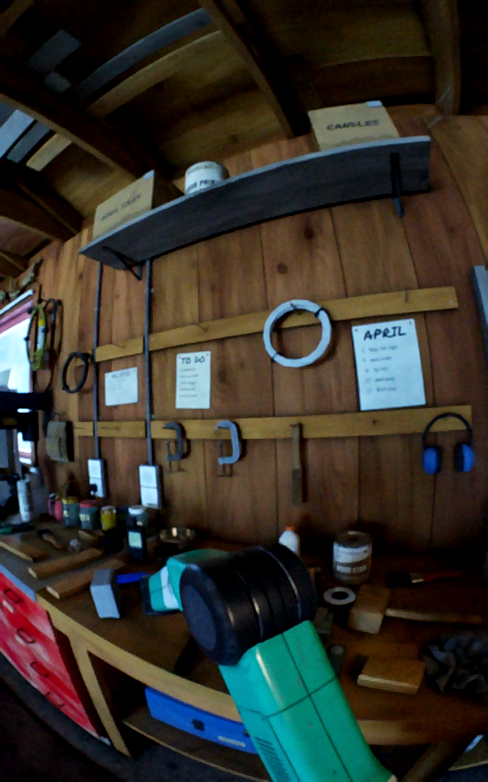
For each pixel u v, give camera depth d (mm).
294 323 985
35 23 475
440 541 734
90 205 1695
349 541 730
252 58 616
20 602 724
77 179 1487
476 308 716
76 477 1526
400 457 825
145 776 486
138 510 1111
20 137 1128
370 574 714
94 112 925
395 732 212
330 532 911
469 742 158
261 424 1025
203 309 1179
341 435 898
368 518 857
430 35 418
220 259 1153
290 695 154
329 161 707
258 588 207
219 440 1122
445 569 626
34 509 1261
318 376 962
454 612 411
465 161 681
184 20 521
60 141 1050
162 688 449
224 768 439
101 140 1024
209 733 572
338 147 686
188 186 971
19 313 2071
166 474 1232
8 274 2011
